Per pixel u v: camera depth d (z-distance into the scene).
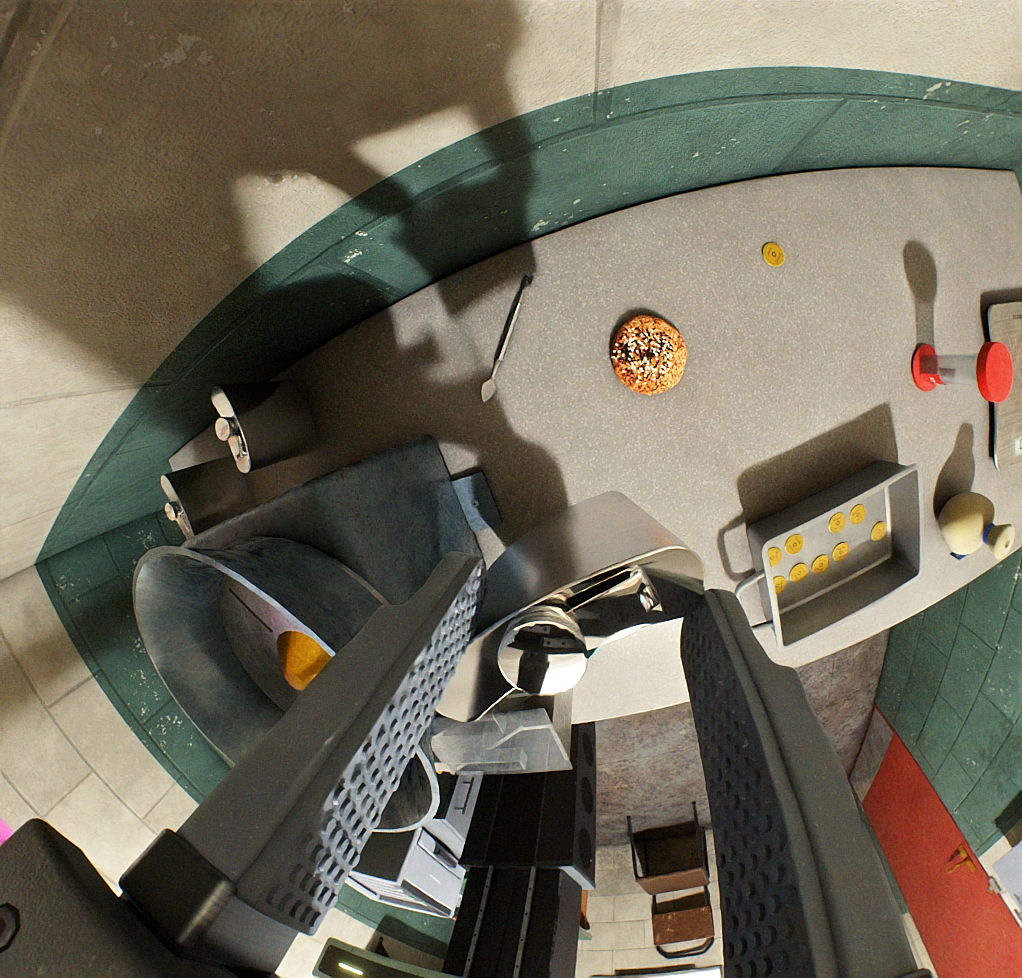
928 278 0.216
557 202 0.246
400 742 0.057
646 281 0.294
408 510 0.277
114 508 0.547
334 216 0.170
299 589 0.149
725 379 0.305
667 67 0.107
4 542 0.259
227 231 0.135
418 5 0.059
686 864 1.588
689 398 0.317
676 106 0.140
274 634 0.217
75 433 0.208
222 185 0.105
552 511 0.372
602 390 0.330
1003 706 0.433
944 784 0.614
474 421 0.360
